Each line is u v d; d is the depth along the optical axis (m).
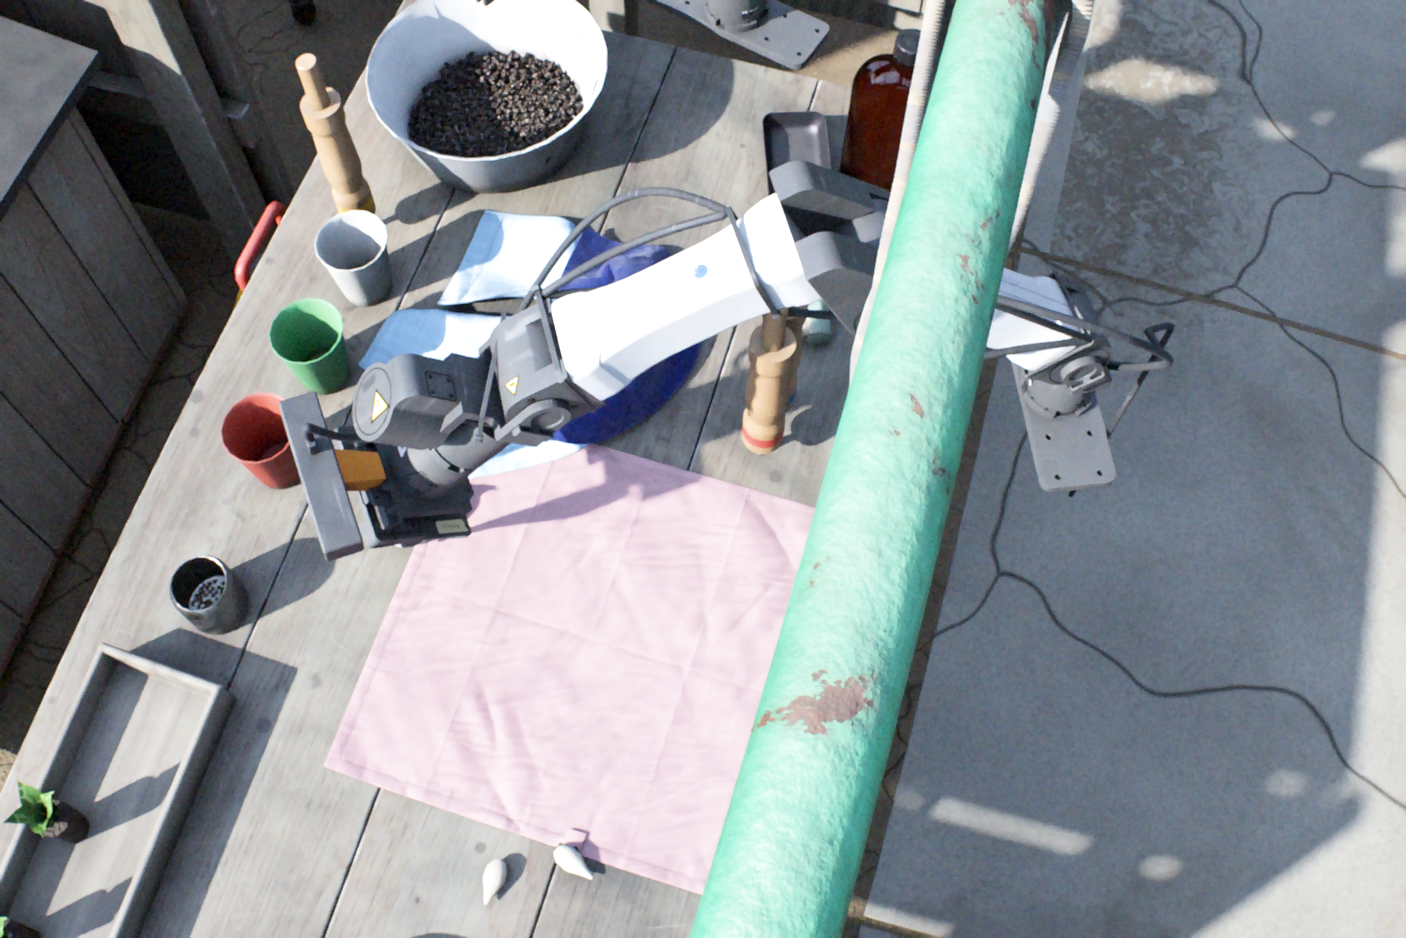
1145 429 2.048
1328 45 2.421
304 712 1.091
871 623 0.321
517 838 1.050
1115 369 1.139
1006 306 0.962
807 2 1.547
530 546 1.159
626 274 1.217
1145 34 2.416
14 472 1.716
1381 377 2.097
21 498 1.746
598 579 1.147
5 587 1.758
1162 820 1.781
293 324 1.192
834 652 0.317
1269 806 1.789
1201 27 2.429
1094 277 2.171
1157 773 1.811
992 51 0.401
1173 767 1.814
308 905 1.022
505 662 1.113
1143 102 2.341
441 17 1.341
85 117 1.992
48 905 1.006
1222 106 2.343
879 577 0.326
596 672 1.110
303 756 1.075
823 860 0.297
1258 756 1.821
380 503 1.015
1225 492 2.002
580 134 1.322
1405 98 2.368
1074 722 1.843
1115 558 1.953
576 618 1.131
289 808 1.056
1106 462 1.191
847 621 0.320
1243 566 1.949
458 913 1.022
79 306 1.772
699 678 1.109
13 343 1.644
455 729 1.087
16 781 1.058
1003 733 1.836
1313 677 1.872
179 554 1.151
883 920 1.723
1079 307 1.105
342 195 1.229
